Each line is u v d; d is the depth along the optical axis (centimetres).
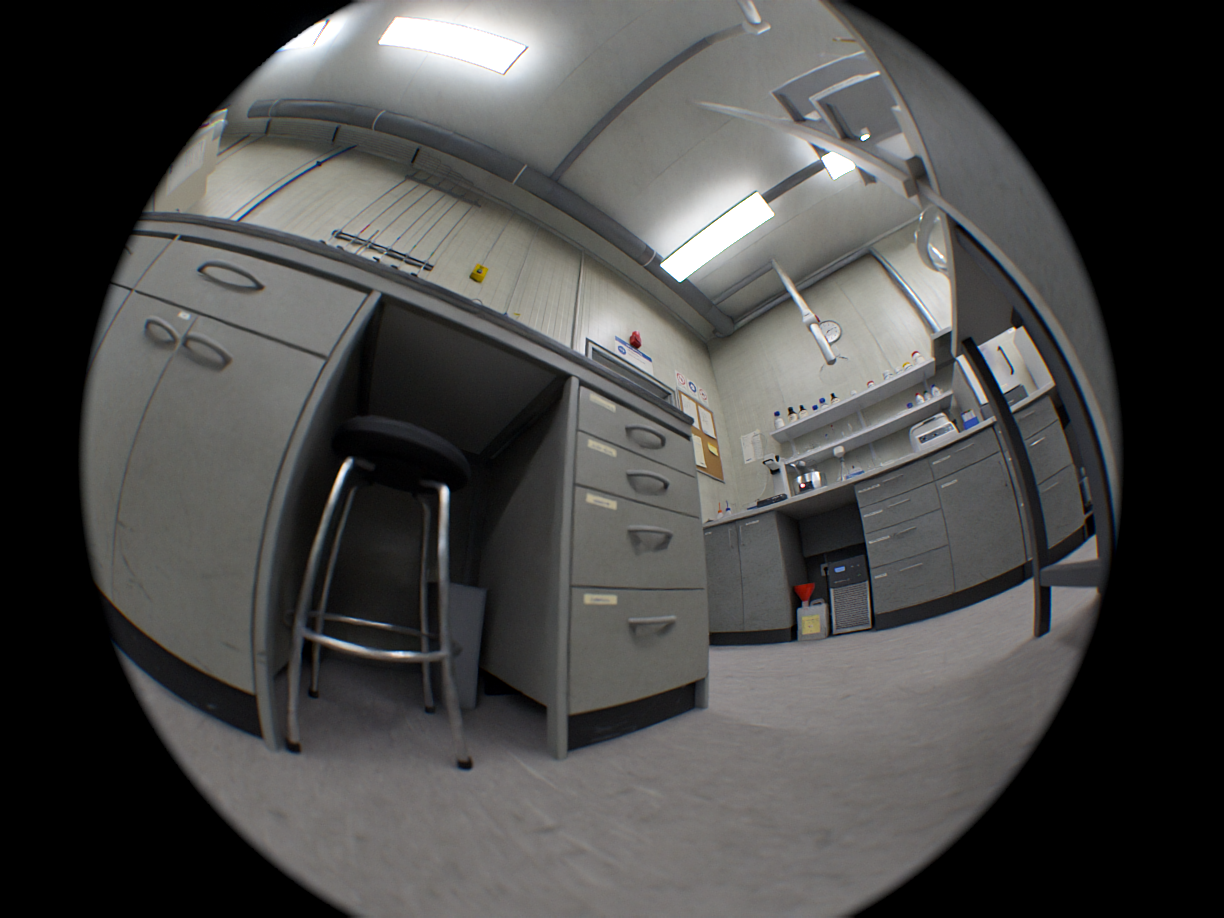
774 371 288.0
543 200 203.5
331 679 53.4
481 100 122.0
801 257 248.1
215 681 12.7
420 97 103.1
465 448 128.6
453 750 39.8
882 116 22.2
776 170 170.0
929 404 142.5
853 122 29.7
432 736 43.4
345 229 115.6
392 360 78.1
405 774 26.5
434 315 59.7
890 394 183.9
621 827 22.1
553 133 160.0
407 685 71.7
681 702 69.8
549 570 66.9
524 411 100.7
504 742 48.3
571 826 22.2
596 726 53.5
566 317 213.6
